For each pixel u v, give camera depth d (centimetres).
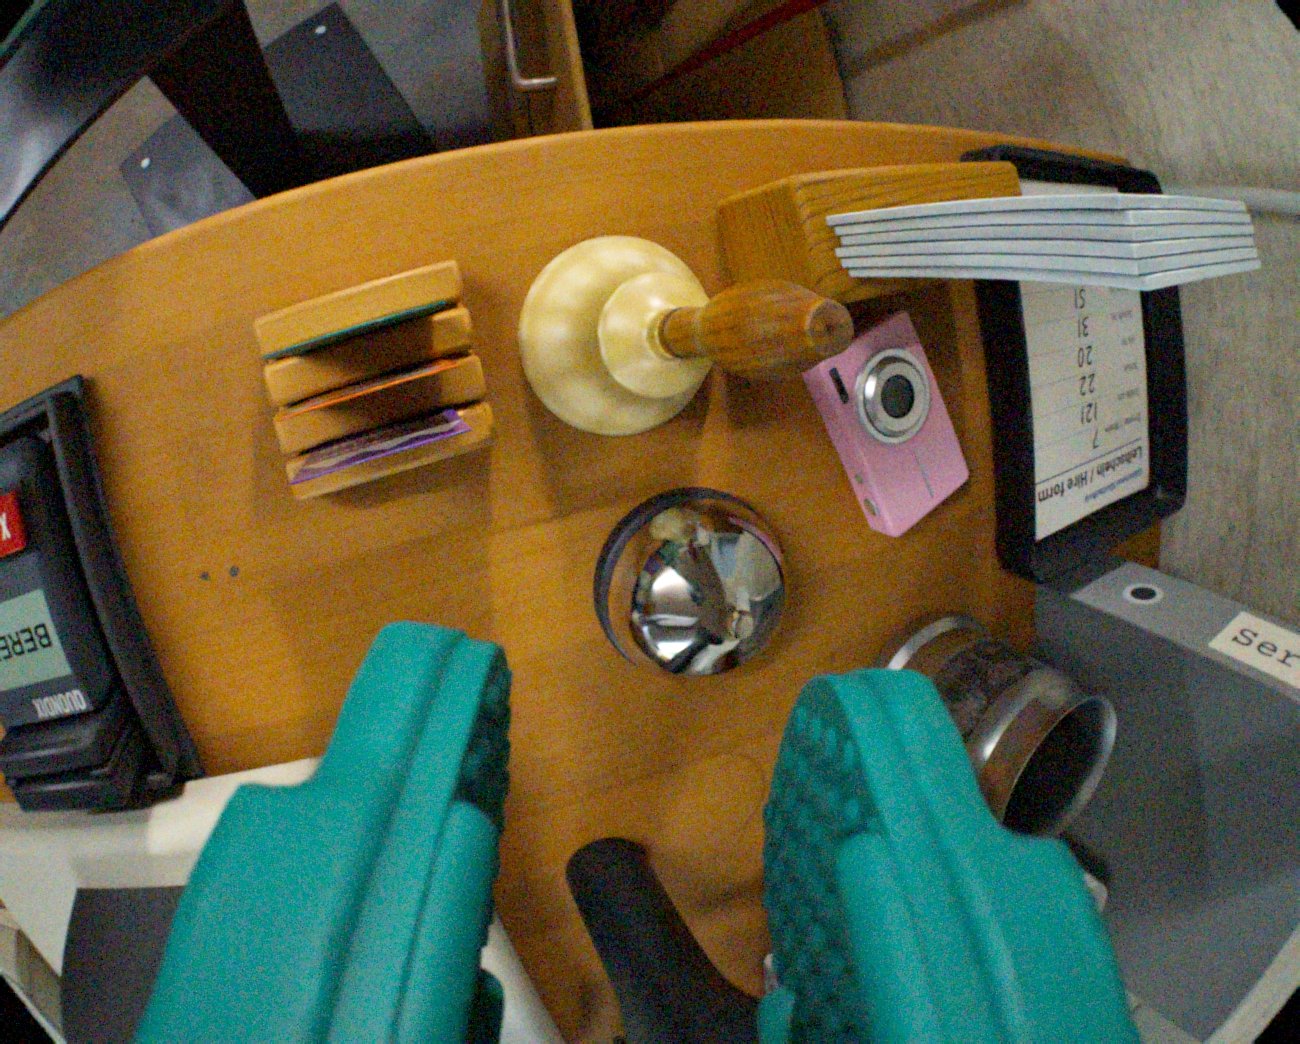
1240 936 22.5
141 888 21.7
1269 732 23.9
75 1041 9.0
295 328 23.7
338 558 28.5
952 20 50.5
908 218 21.1
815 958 5.0
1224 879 25.7
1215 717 28.1
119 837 22.1
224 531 26.5
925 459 34.3
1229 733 27.0
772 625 30.8
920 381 32.7
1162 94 33.6
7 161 18.8
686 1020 21.6
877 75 63.8
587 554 32.0
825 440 34.7
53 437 20.3
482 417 26.8
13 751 18.1
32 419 20.4
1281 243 28.7
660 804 36.1
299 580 28.1
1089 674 38.3
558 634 32.3
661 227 30.0
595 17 92.2
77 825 21.9
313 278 25.8
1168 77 32.0
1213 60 26.4
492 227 27.8
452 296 25.5
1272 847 22.0
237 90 54.9
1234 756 26.5
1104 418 40.9
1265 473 36.0
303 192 24.8
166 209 93.5
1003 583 41.1
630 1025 23.8
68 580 21.2
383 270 26.7
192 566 26.3
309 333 24.0
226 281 24.5
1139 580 38.5
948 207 18.8
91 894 20.2
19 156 19.3
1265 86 22.4
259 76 55.8
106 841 21.8
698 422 32.4
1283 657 25.4
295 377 24.1
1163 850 31.7
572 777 34.1
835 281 25.5
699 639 29.1
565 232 28.8
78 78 19.6
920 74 58.0
